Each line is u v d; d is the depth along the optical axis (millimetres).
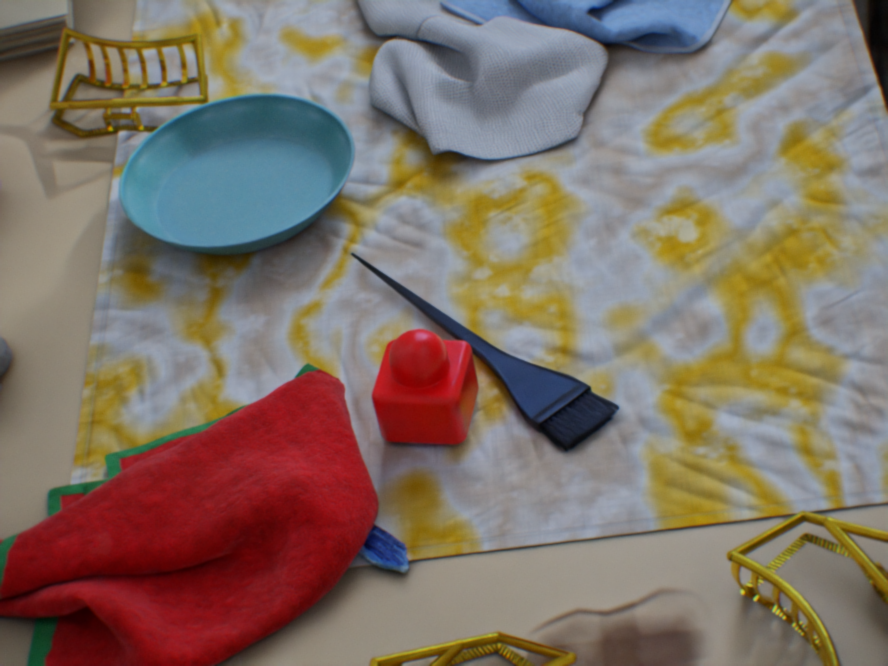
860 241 1144
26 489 1101
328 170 1253
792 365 1082
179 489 1043
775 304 1117
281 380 1131
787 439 1044
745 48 1288
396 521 1043
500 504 1041
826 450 1035
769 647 954
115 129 1324
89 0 1444
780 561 989
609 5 1331
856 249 1139
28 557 1027
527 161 1239
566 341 1120
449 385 1053
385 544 1027
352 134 1284
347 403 1110
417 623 995
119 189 1236
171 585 1028
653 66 1289
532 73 1274
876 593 967
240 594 1017
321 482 1032
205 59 1368
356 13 1381
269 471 1039
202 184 1261
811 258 1140
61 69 1344
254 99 1287
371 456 1079
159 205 1253
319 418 1067
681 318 1120
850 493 1012
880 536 956
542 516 1031
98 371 1159
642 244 1169
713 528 1011
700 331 1111
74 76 1375
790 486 1021
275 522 1022
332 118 1260
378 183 1245
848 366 1075
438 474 1063
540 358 1114
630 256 1163
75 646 1010
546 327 1131
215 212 1240
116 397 1141
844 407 1055
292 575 1009
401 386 1058
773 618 966
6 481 1108
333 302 1172
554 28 1298
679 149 1226
